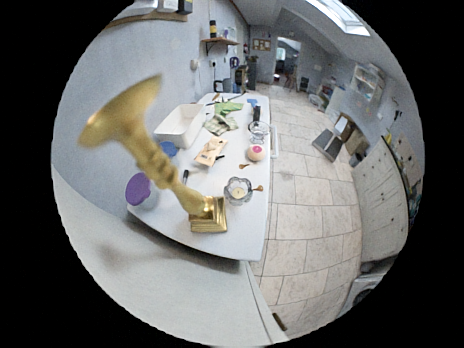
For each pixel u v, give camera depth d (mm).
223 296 109
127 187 272
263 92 3132
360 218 846
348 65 1306
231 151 480
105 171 246
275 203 1153
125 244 138
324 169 1406
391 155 471
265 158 457
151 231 440
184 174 390
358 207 958
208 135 546
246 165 434
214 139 479
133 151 69
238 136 539
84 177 132
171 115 530
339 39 776
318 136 1739
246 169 425
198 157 401
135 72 275
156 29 210
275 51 2662
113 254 65
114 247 88
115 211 278
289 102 2753
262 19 1427
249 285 175
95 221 96
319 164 1464
